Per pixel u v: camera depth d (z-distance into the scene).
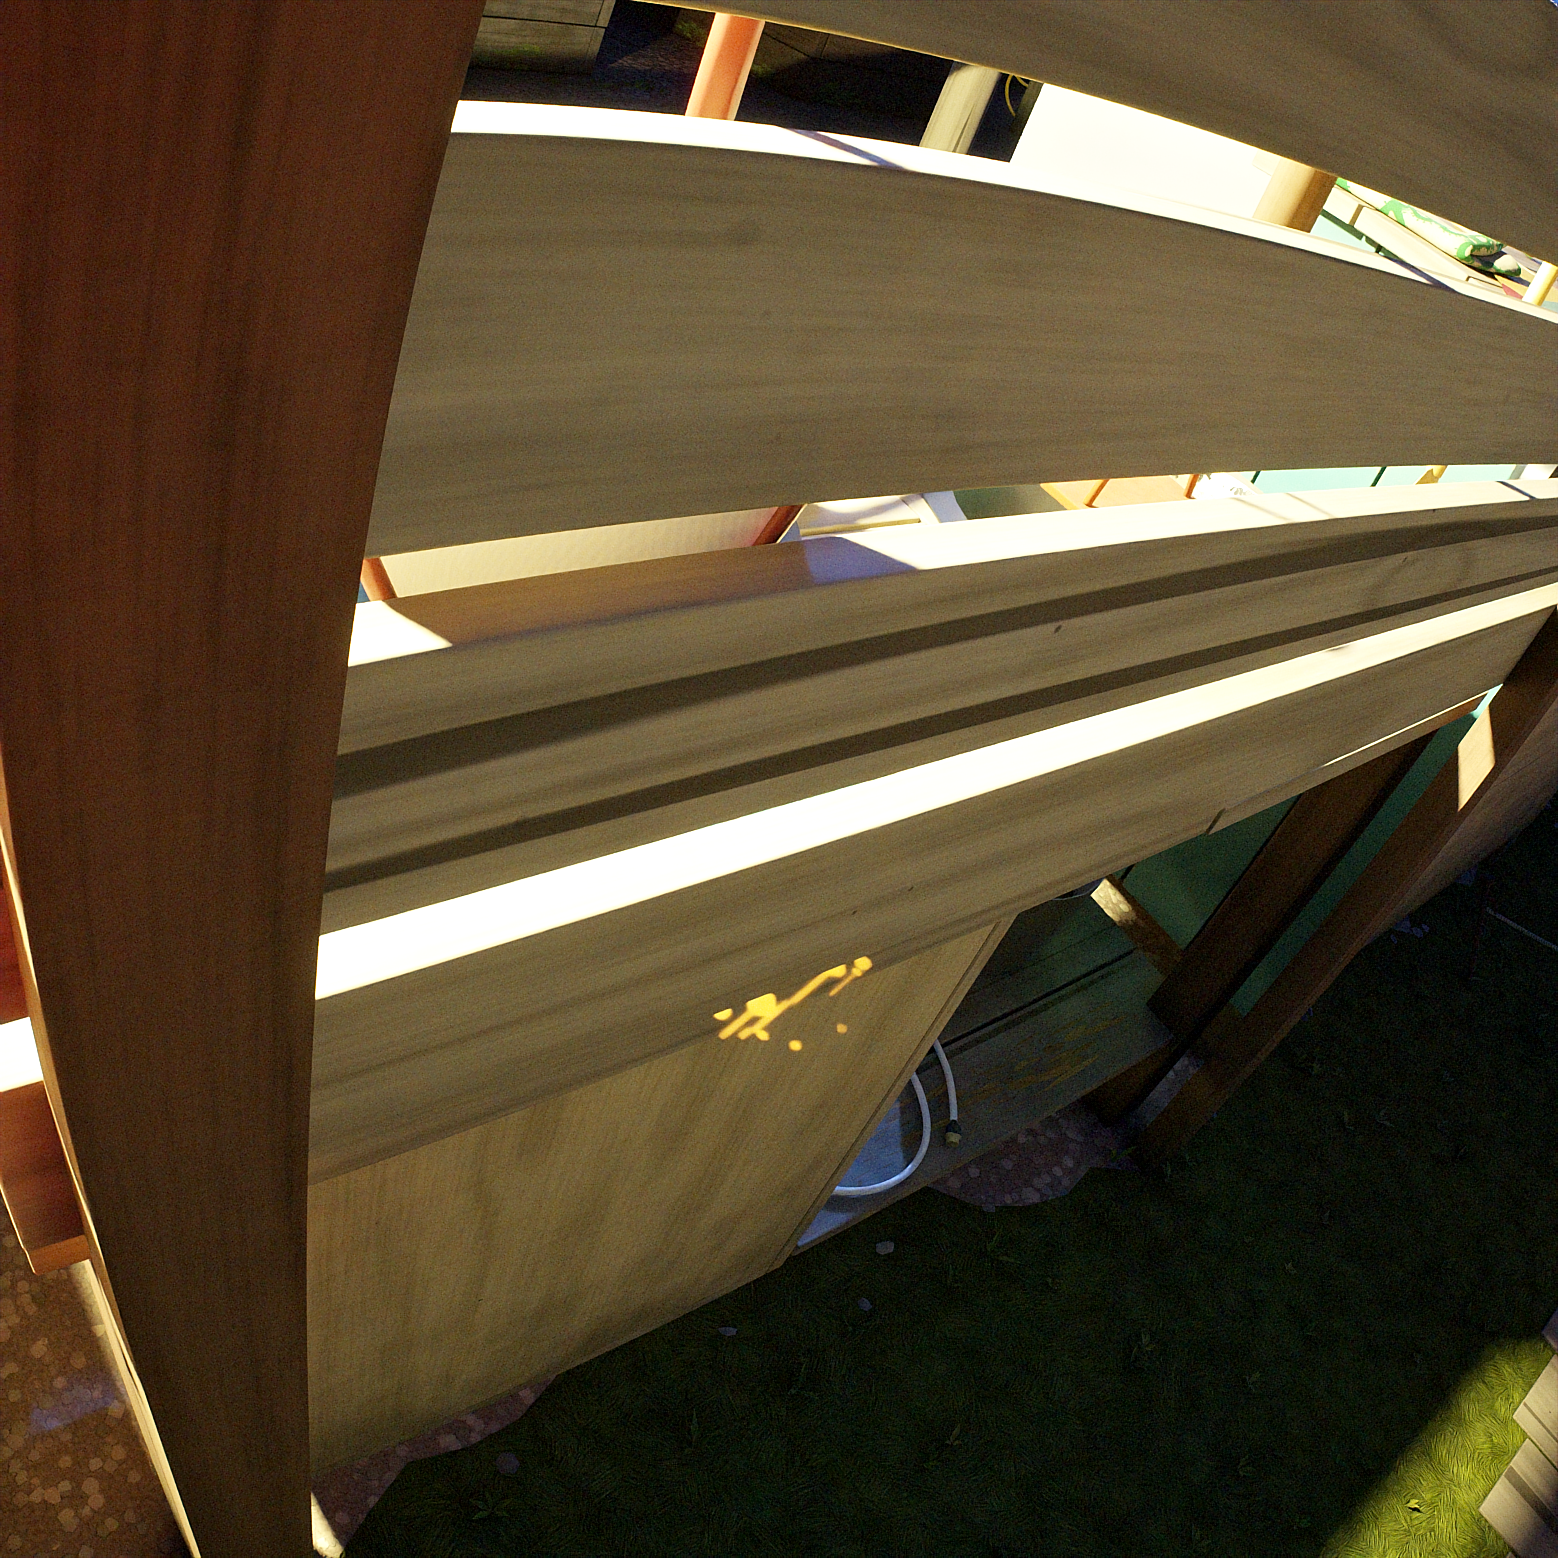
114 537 0.158
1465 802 0.994
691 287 0.236
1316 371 0.404
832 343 0.269
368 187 0.147
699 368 0.252
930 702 0.403
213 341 0.148
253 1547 0.514
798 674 0.350
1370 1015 1.665
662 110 3.839
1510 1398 1.241
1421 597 0.648
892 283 0.266
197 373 0.150
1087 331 0.318
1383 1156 1.474
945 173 0.253
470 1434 0.918
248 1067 0.259
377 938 0.340
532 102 3.522
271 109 0.130
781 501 0.296
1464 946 1.864
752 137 0.227
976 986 1.246
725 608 0.311
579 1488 0.914
